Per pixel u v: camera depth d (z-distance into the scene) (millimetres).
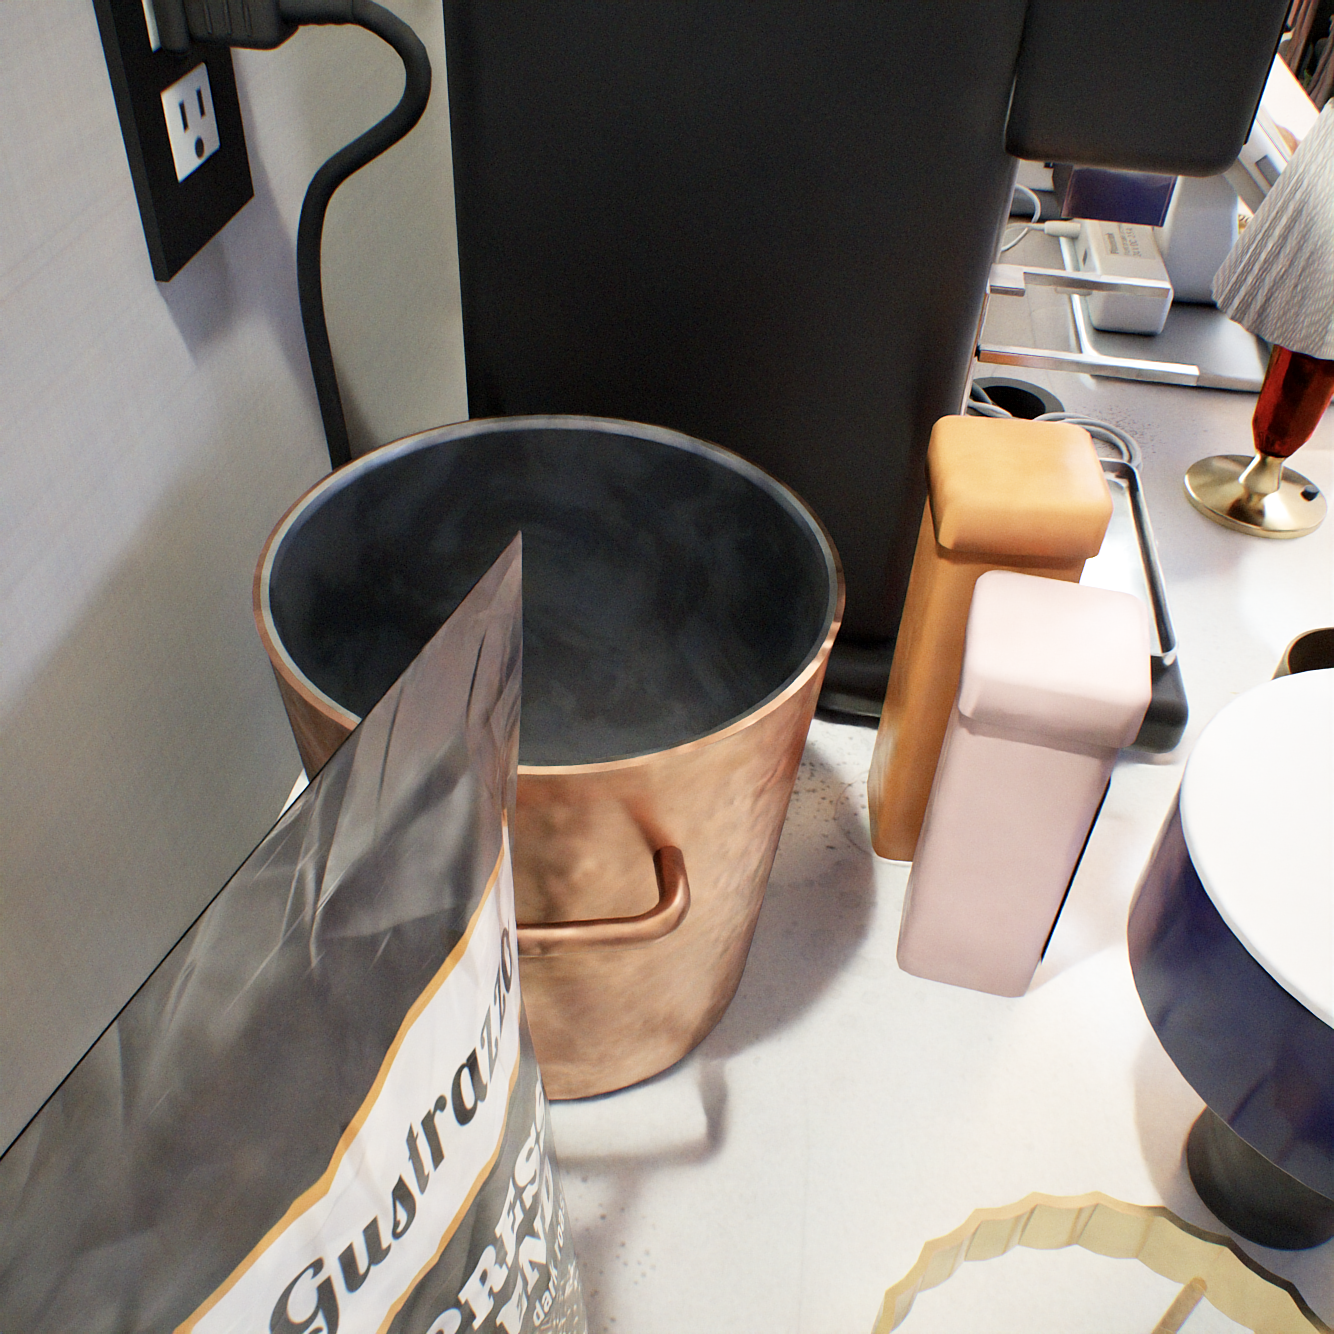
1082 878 568
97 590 399
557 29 448
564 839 363
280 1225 208
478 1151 261
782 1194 455
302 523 424
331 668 458
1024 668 417
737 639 491
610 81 457
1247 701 389
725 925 438
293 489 546
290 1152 208
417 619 497
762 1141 470
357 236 582
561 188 485
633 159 474
